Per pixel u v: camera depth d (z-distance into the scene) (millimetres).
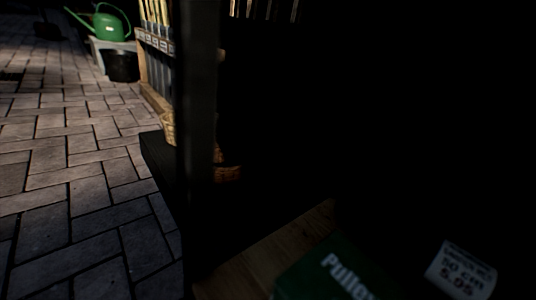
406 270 467
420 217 553
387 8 444
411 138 534
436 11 456
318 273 336
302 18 639
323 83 699
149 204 766
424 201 538
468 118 448
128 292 521
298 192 861
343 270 347
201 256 365
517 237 432
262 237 485
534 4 366
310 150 798
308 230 521
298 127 822
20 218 654
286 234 500
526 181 408
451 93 461
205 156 275
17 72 1736
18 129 1050
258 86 962
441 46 459
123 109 1440
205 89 234
